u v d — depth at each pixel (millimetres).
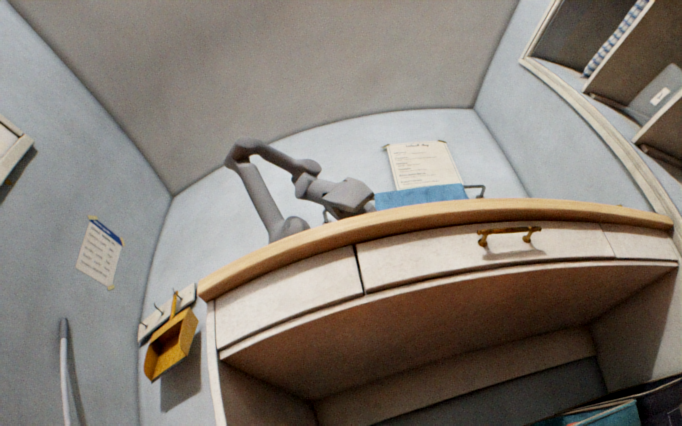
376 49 399
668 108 368
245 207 694
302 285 345
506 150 1067
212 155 458
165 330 497
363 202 441
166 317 553
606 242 528
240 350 318
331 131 812
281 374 476
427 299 454
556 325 945
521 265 468
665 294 706
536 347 1009
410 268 397
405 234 397
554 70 536
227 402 312
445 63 644
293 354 426
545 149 861
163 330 496
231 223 675
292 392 601
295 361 456
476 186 924
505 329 803
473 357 935
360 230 350
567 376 1088
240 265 282
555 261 495
